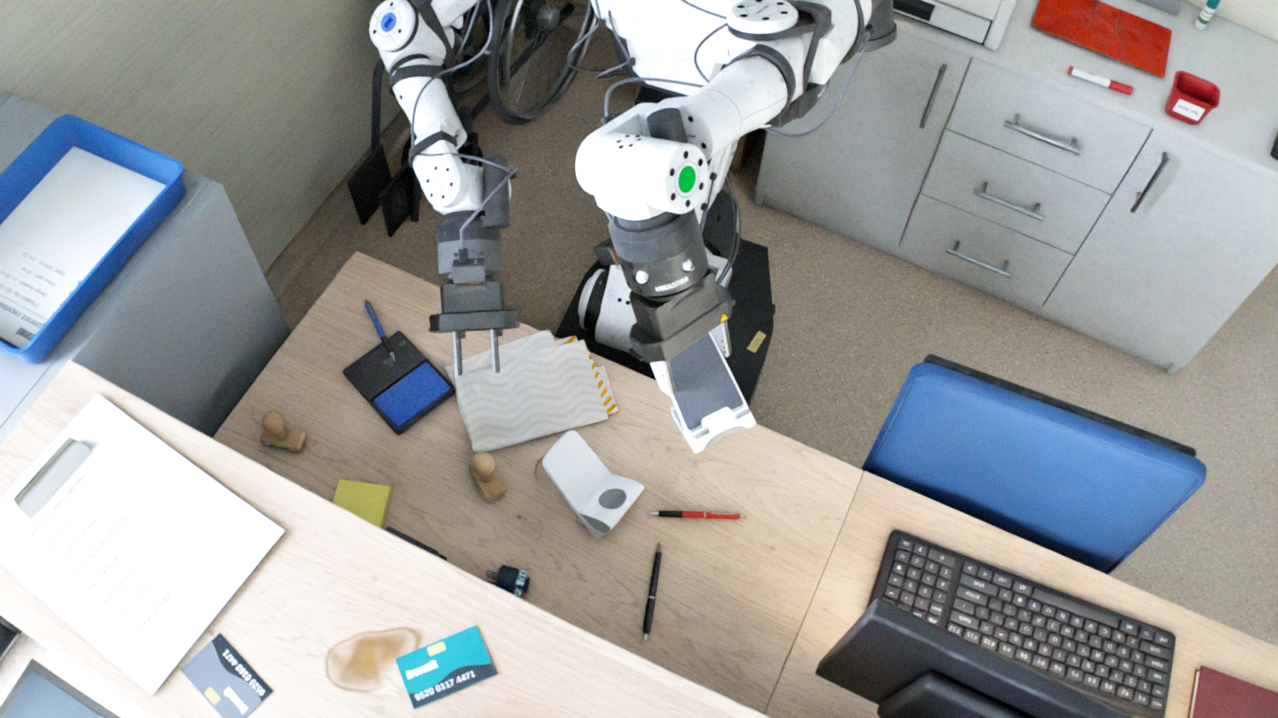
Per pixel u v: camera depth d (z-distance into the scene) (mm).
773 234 2608
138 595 959
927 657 925
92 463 1032
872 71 2107
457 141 1411
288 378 1488
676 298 1016
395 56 1392
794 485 1433
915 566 1355
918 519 1412
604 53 2940
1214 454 2321
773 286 2521
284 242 2407
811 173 2440
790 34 1057
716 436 1121
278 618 962
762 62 1037
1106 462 1281
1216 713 1254
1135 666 1284
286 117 2208
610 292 1715
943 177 2254
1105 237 2165
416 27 1372
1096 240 2184
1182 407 2387
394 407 1455
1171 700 1281
